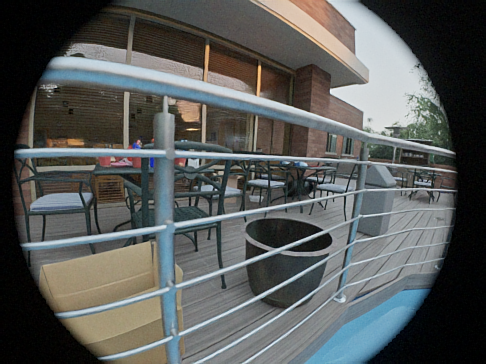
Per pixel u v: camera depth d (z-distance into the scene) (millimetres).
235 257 1609
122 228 2049
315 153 4667
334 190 2664
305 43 3165
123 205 2889
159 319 650
